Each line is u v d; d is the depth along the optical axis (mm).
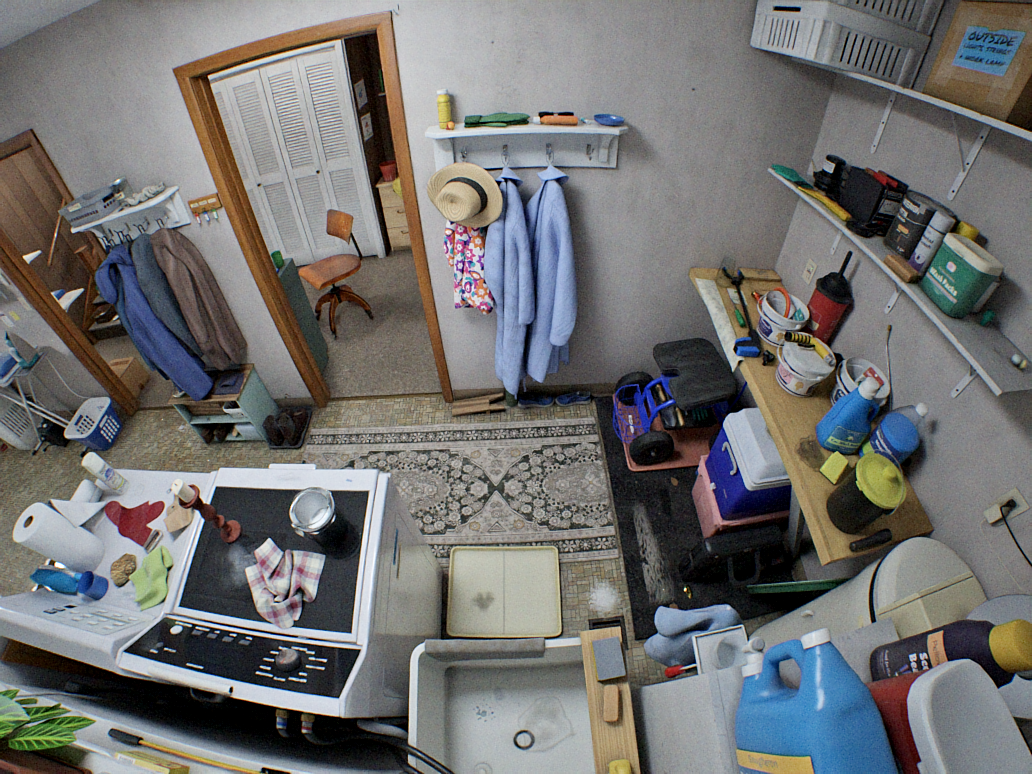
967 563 834
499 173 1589
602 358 2423
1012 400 723
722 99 1322
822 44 820
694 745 570
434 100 1334
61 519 852
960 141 760
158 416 2582
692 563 1702
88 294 3158
